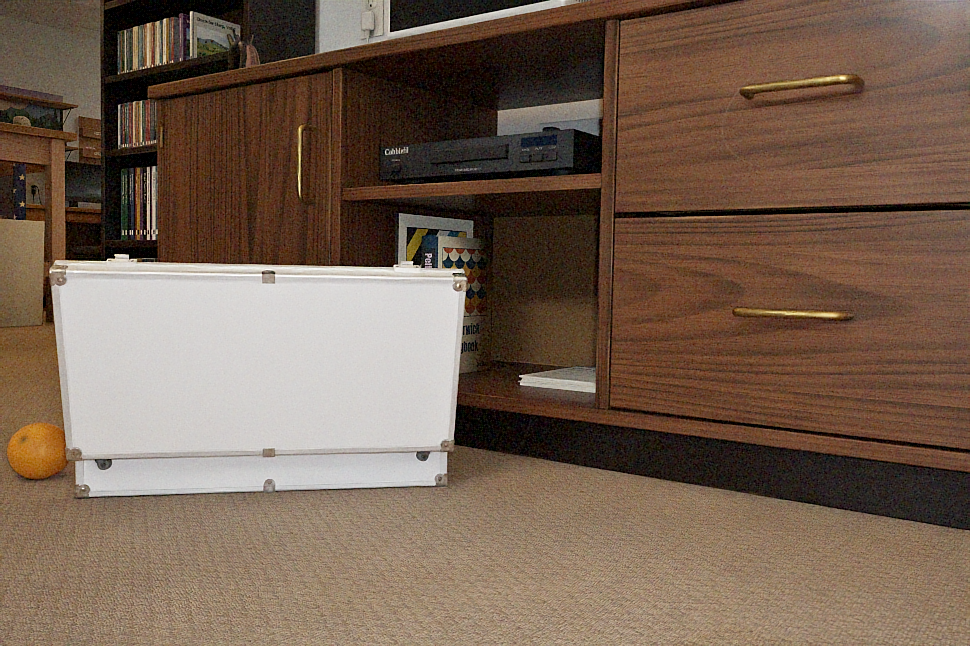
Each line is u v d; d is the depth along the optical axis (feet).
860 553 2.779
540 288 5.599
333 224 4.694
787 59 3.244
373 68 4.640
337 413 3.265
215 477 3.351
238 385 3.148
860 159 3.104
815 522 3.126
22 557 2.584
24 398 5.680
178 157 5.489
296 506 3.203
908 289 3.025
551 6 3.926
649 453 3.775
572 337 5.470
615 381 3.712
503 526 3.000
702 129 3.448
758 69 3.309
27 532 2.827
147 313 2.989
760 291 3.331
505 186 4.036
